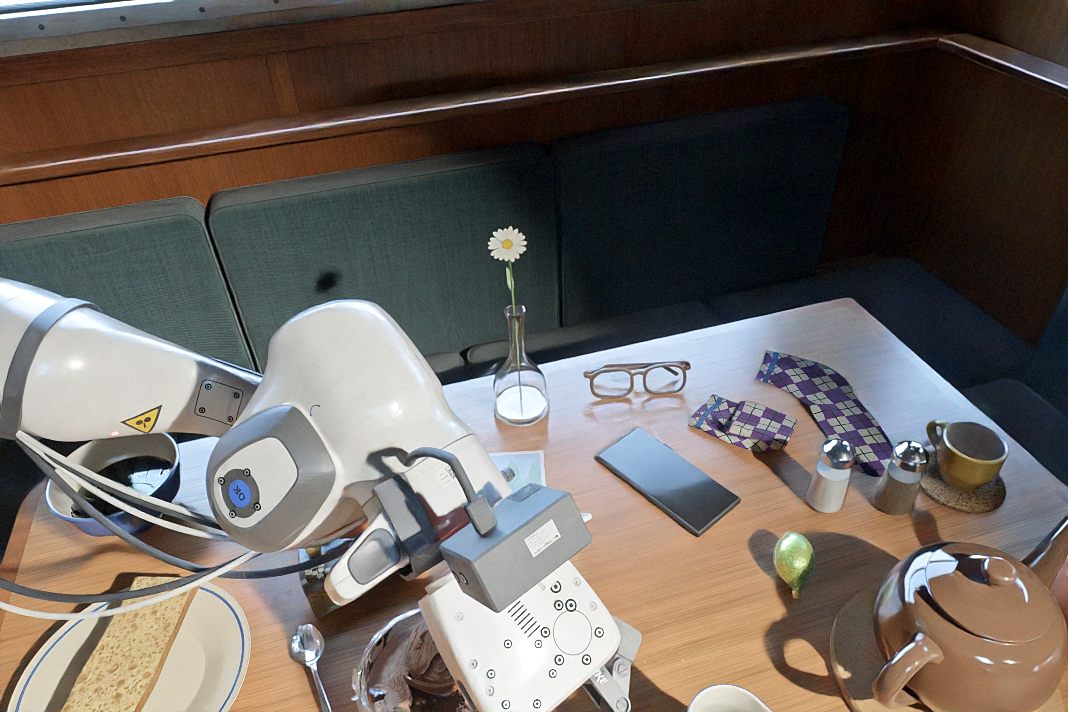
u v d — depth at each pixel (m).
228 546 0.782
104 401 0.575
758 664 0.658
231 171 1.266
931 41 1.442
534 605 0.463
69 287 1.216
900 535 0.758
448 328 1.479
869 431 0.870
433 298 1.423
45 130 1.179
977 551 0.588
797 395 0.925
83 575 0.761
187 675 0.665
